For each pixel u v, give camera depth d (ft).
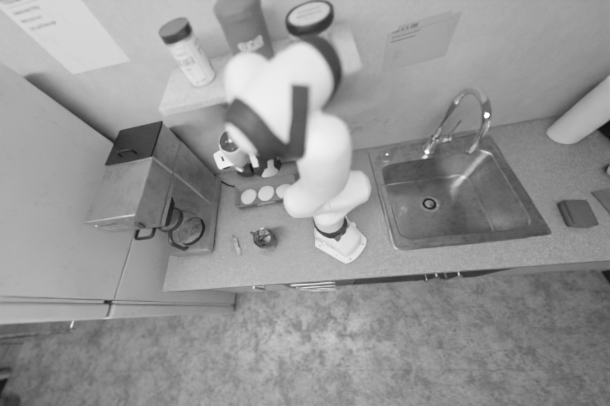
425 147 3.173
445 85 2.561
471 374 4.197
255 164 2.268
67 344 6.239
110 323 6.244
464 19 1.970
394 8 1.874
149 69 2.245
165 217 2.390
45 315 1.985
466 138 3.171
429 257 2.590
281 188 3.392
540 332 4.252
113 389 5.445
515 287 4.645
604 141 2.752
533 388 3.944
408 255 2.649
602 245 2.292
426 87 2.574
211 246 3.202
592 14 1.979
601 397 3.731
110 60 2.147
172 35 1.577
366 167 3.321
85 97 2.496
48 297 2.031
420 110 2.876
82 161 2.463
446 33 2.063
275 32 1.996
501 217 2.927
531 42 2.173
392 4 1.849
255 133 0.976
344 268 2.739
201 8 1.816
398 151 3.317
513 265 2.380
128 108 2.652
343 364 4.686
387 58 2.248
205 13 1.848
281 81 0.959
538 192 2.652
